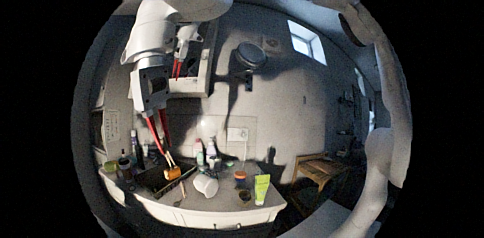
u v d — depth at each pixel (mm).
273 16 694
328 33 744
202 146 650
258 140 762
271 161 795
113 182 176
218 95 691
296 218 687
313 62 803
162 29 77
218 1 68
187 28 271
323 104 852
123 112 442
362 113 1102
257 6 654
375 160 93
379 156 78
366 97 1158
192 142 678
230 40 664
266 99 748
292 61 762
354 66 1010
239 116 718
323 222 219
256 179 305
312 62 801
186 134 667
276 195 356
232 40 666
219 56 665
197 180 346
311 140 852
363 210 65
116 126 371
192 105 667
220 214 263
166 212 264
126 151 471
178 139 660
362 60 770
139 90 103
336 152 953
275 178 817
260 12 669
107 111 270
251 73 714
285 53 745
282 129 788
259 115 748
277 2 554
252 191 391
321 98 843
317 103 836
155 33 73
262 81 732
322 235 158
